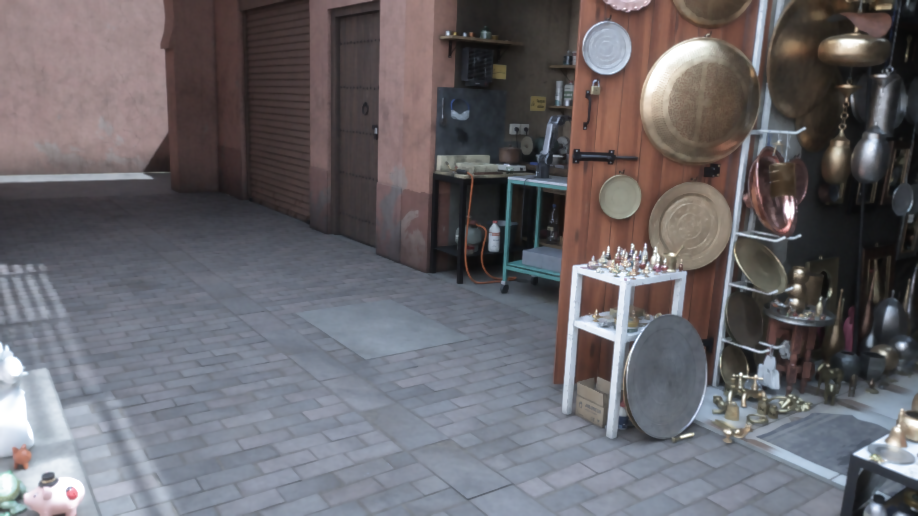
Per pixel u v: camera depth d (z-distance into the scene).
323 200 6.936
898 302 4.024
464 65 5.318
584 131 3.114
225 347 3.743
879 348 3.731
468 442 2.801
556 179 4.827
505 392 3.307
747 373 3.518
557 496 2.442
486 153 5.650
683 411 2.983
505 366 3.636
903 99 3.988
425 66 5.280
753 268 3.276
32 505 1.442
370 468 2.574
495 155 5.707
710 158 3.190
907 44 3.935
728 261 3.351
